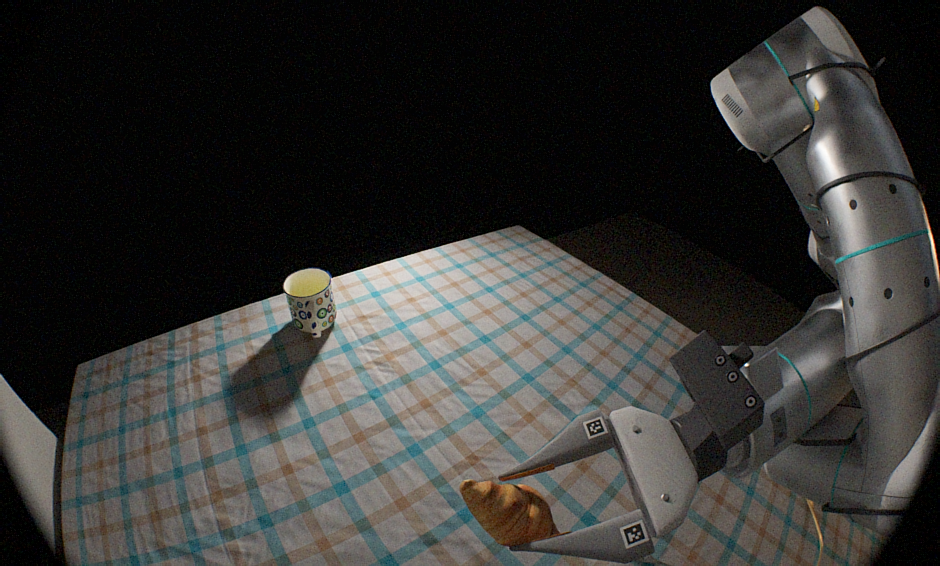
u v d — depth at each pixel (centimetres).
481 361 53.4
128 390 32.0
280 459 33.0
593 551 16.0
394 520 29.6
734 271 300.3
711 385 14.1
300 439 36.2
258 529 24.2
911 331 6.2
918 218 6.0
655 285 249.3
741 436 12.8
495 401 46.6
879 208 9.0
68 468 15.3
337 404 42.3
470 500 20.7
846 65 9.5
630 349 58.8
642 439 21.4
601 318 66.6
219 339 47.4
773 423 15.0
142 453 25.2
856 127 9.7
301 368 46.5
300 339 51.7
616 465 37.6
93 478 17.3
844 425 12.0
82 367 30.2
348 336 54.3
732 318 218.2
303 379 44.8
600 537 16.7
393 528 28.7
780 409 15.1
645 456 20.2
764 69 17.6
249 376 42.7
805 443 14.0
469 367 52.0
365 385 46.1
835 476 10.1
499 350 56.0
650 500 17.1
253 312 55.0
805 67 13.7
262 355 46.9
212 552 19.3
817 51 11.7
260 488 28.7
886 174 8.0
